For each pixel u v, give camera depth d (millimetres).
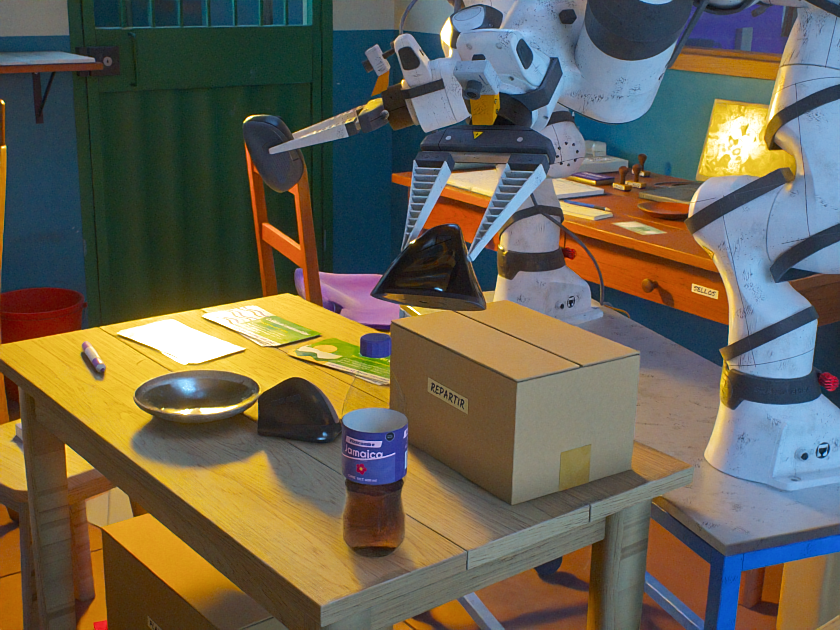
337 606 1128
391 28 4306
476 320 1500
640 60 1142
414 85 1507
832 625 844
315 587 1149
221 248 4131
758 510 1449
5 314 3441
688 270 2496
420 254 1075
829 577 2294
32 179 3648
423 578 1194
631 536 1461
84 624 2395
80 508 2386
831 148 1436
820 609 2316
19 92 3558
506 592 2552
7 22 3489
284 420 1496
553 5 1204
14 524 2806
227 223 4123
